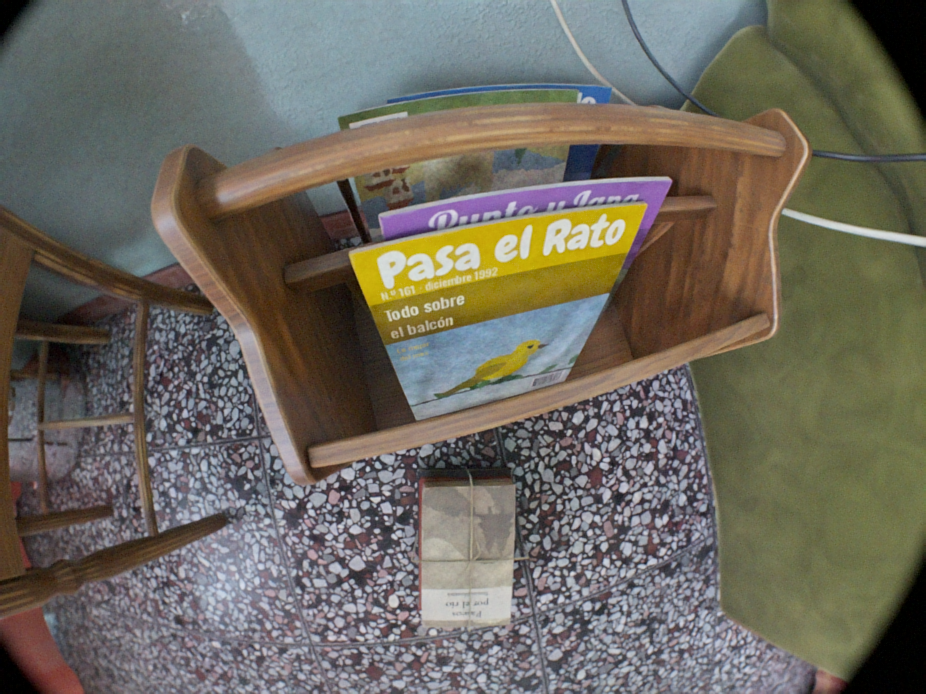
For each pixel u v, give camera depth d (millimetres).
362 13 212
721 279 245
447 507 366
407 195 283
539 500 469
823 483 184
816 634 128
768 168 157
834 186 143
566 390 184
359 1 199
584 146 275
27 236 160
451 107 220
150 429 487
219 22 171
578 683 372
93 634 336
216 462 478
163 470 469
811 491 200
